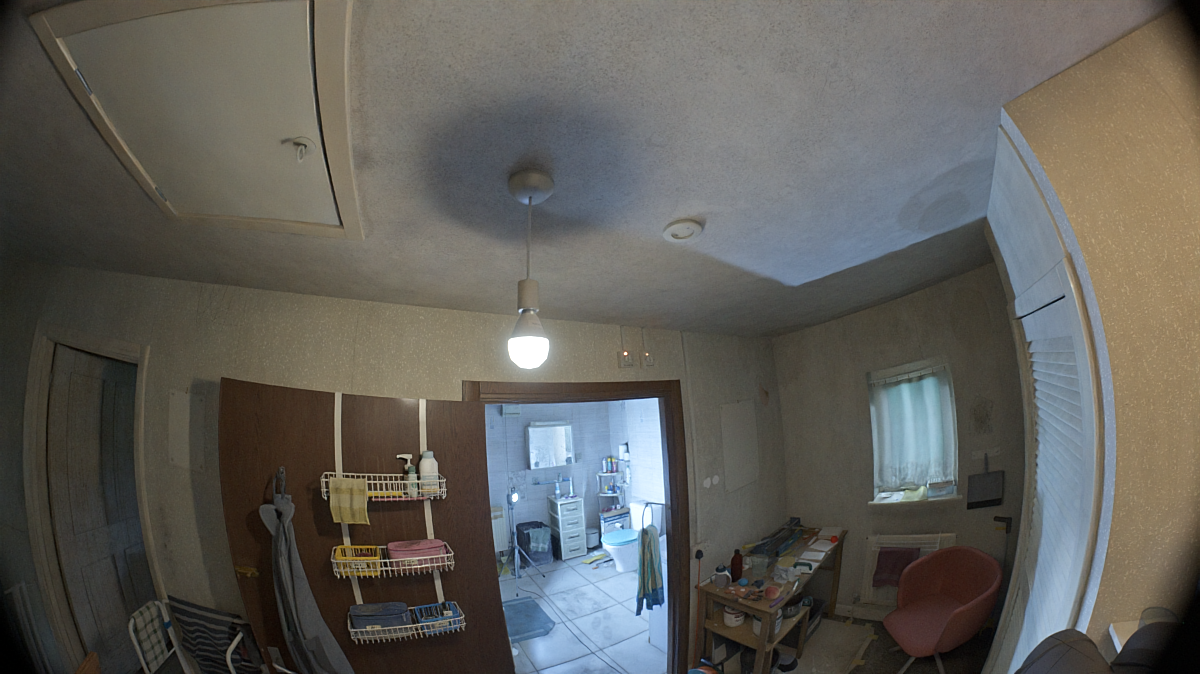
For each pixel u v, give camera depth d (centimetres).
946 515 93.6
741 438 193.1
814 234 80.4
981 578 43.9
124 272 40.0
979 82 19.4
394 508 83.4
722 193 64.1
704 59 33.7
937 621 48.5
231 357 72.6
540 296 119.6
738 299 137.1
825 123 41.5
